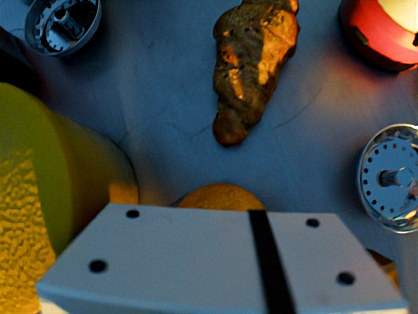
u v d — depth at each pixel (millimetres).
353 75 229
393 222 212
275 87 213
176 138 239
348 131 225
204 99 240
